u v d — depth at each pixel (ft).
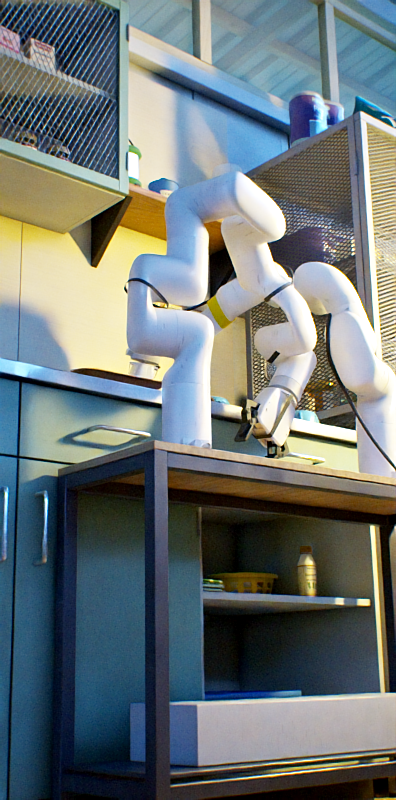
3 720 5.760
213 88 10.829
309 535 8.845
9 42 8.175
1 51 7.864
